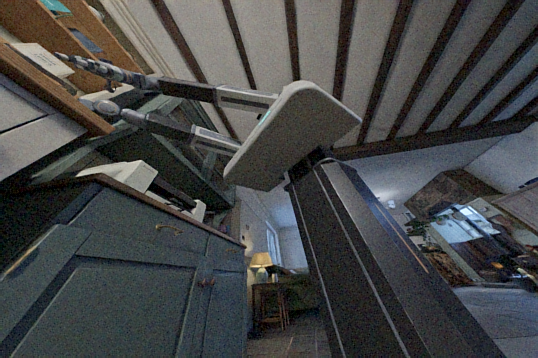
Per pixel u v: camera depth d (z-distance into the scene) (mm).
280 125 510
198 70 1493
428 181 3969
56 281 257
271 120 494
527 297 1974
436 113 2146
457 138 2448
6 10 529
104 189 366
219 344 584
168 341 404
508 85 1971
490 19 1418
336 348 316
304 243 485
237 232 2279
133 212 417
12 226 286
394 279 291
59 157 510
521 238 2589
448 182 3521
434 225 4255
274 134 539
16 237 262
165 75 1110
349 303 327
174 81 616
